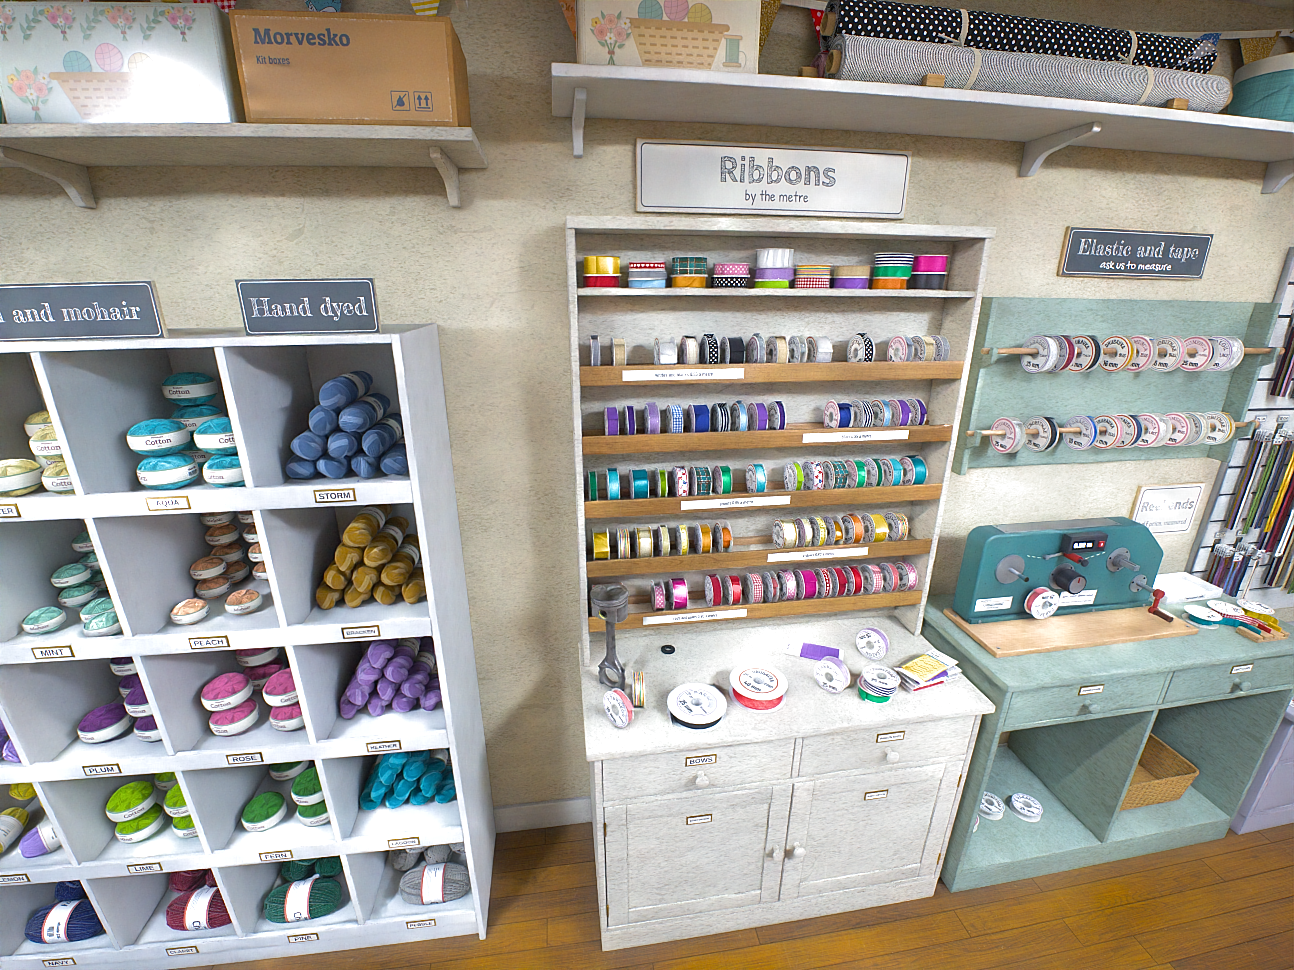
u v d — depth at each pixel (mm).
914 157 1419
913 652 1674
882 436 1511
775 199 1392
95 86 964
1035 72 1158
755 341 1426
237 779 1497
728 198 1376
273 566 1156
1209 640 1611
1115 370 1585
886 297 1515
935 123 1302
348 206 1276
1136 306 1632
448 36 991
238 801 1494
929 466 1644
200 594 1336
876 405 1553
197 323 1306
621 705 1358
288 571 1218
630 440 1414
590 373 1346
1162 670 1508
